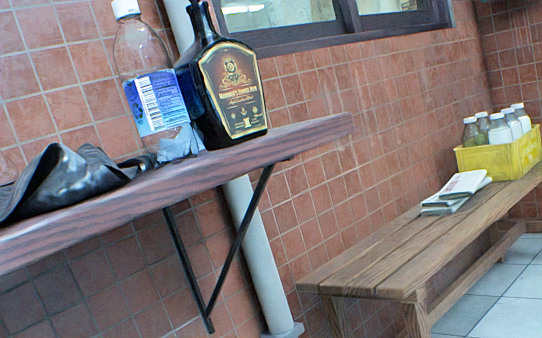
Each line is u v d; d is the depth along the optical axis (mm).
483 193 1687
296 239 1397
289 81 1340
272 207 1325
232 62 711
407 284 1148
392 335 1769
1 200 588
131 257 1043
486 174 1788
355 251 1454
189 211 1140
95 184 543
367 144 1604
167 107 662
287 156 727
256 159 684
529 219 2056
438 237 1401
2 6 815
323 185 1464
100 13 949
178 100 674
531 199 2353
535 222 2021
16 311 880
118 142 1003
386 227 1597
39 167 563
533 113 2173
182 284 1139
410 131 1781
